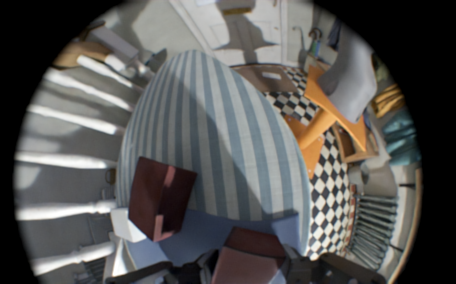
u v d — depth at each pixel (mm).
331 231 704
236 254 76
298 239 106
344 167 668
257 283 69
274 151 118
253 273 71
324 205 760
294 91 807
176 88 160
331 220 718
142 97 194
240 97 128
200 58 151
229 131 132
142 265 184
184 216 146
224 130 134
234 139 131
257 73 918
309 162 809
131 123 196
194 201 144
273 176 118
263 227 119
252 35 386
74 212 95
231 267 76
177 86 160
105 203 201
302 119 819
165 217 107
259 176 123
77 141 364
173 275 62
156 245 164
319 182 786
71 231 247
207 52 718
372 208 258
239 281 73
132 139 188
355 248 358
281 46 440
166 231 113
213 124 138
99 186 679
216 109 137
